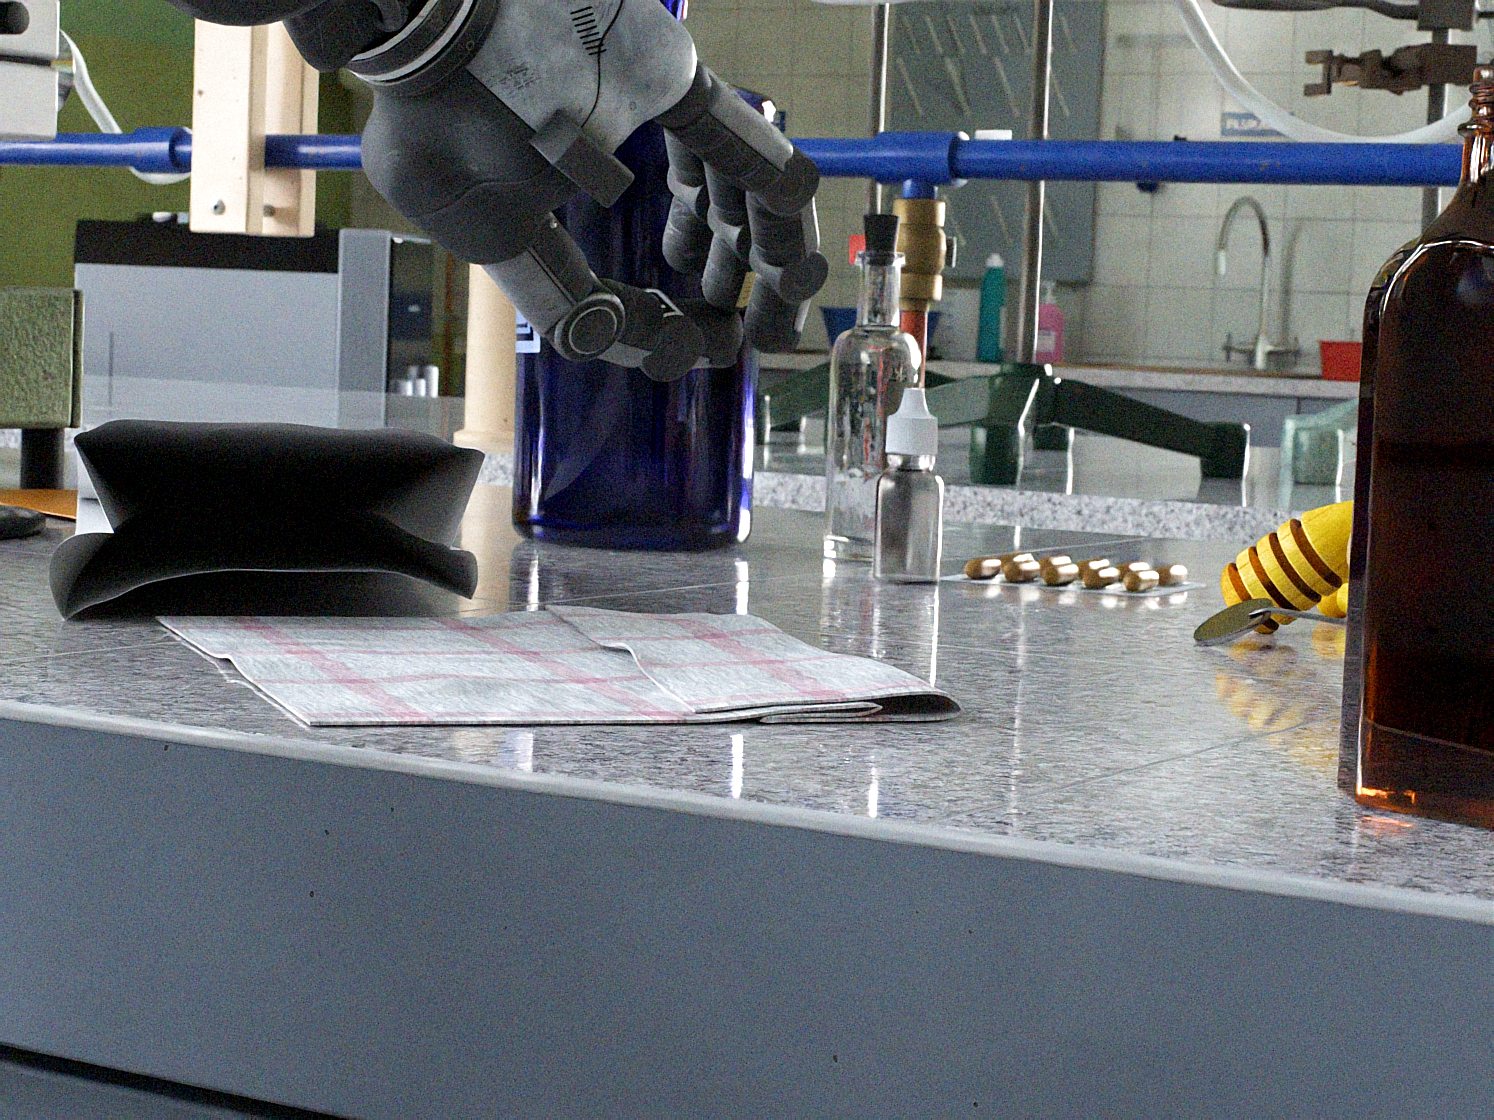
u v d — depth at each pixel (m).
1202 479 1.999
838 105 7.045
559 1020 0.656
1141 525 1.749
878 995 0.616
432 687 0.781
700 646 0.869
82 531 1.187
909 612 1.042
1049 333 6.657
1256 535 1.713
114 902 0.719
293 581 1.064
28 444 1.445
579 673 0.823
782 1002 0.627
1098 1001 0.591
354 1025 0.684
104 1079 0.761
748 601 1.058
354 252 3.304
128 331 3.322
